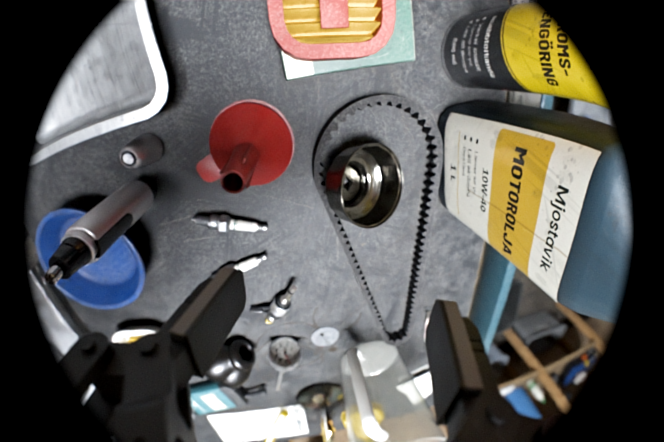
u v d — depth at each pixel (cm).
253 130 19.4
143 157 19.2
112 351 6.9
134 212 19.2
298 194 26.1
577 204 12.1
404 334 37.2
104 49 17.3
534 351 187.5
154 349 6.7
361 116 23.6
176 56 19.0
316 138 23.9
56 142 17.5
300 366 39.0
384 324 37.4
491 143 17.9
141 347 6.6
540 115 15.8
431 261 33.1
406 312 36.1
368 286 33.4
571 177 12.2
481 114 19.5
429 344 9.7
